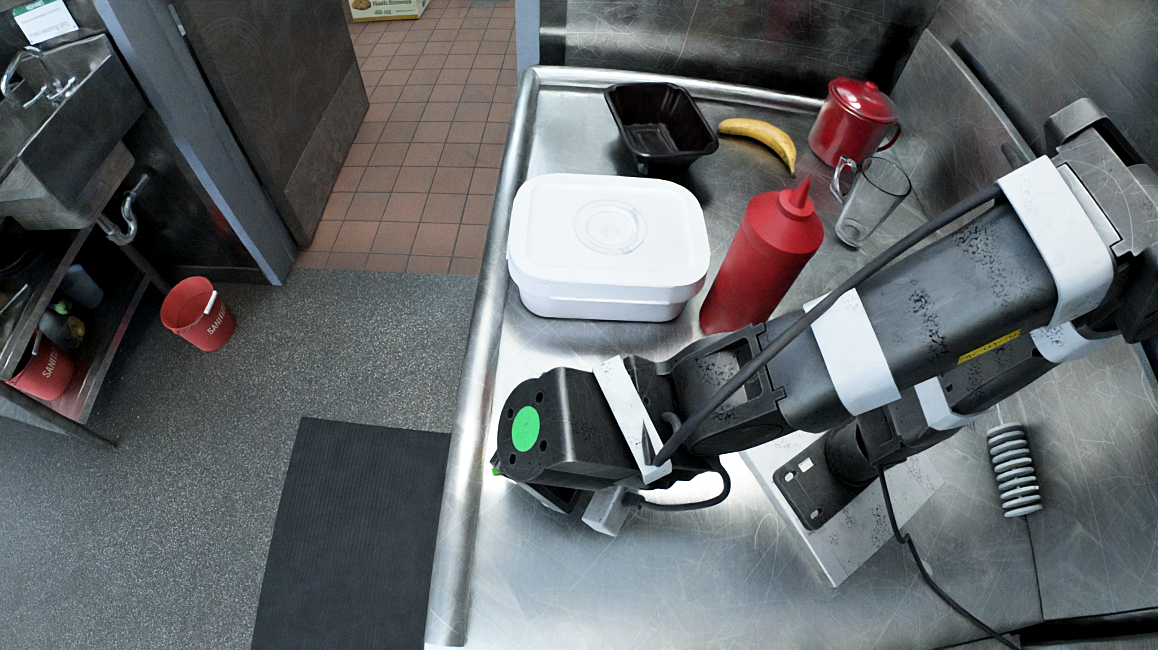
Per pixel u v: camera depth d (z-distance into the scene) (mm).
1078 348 189
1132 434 322
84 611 1030
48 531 1136
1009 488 464
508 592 436
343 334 1555
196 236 1424
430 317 1594
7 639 928
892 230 689
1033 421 466
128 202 1096
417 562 1206
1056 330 196
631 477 285
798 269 444
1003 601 405
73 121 739
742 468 501
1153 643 222
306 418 1401
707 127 691
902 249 191
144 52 851
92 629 1007
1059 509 403
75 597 1046
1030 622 388
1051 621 403
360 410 1424
